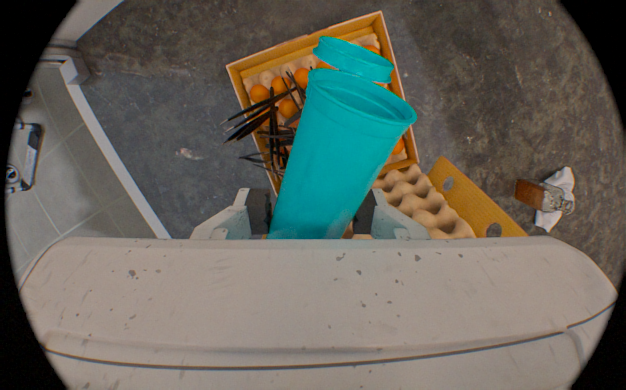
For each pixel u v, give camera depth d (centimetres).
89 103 47.3
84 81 45.9
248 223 12.6
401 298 7.3
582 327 6.2
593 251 57.3
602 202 53.3
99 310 6.6
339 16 43.2
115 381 5.4
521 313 6.8
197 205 53.8
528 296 7.2
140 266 7.9
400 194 38.4
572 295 7.1
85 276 7.5
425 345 6.3
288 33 44.1
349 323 6.7
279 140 42.2
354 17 43.2
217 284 7.5
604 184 51.9
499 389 5.4
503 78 45.9
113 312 6.6
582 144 49.3
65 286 7.1
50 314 6.3
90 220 132.8
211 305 7.0
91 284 7.2
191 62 45.4
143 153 50.5
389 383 5.7
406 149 48.2
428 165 51.1
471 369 5.9
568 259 8.2
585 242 56.4
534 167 51.0
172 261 8.1
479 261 8.3
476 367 5.9
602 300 6.5
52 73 108.7
